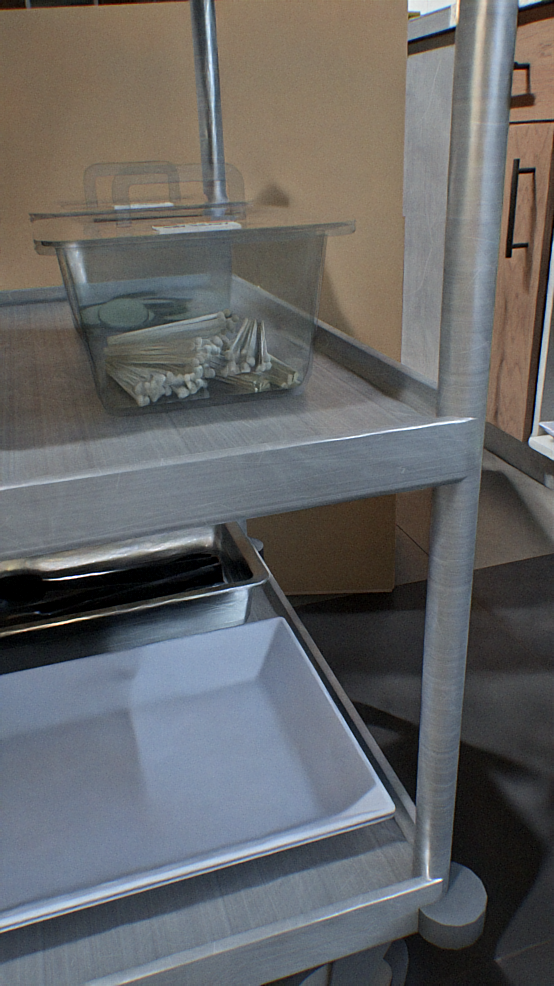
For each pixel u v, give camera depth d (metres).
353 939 0.514
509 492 1.560
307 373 0.521
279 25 0.909
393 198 0.986
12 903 0.520
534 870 0.756
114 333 0.659
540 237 1.377
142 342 0.532
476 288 0.356
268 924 0.510
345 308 1.045
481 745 0.914
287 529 1.186
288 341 0.608
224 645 0.738
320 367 0.534
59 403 0.480
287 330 0.644
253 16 0.906
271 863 0.553
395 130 0.954
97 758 0.641
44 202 0.990
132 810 0.589
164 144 0.962
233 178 0.977
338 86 0.935
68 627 0.753
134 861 0.547
